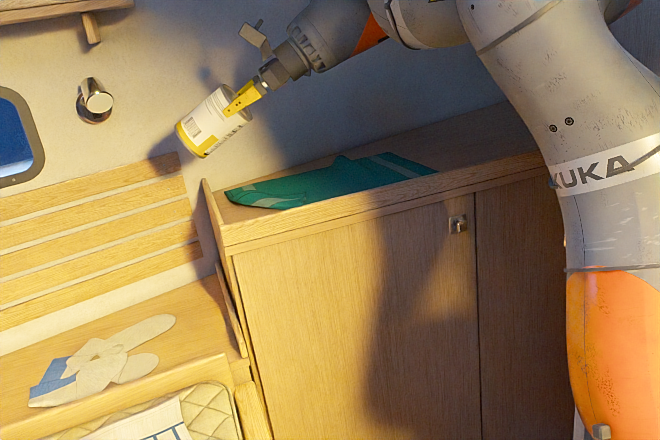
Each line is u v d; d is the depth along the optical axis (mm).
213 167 1259
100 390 951
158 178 1195
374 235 1053
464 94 1635
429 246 1102
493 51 501
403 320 1145
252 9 1211
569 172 513
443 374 1234
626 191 477
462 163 1205
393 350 1164
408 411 1239
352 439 1214
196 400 882
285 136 1341
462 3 510
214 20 1171
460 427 1311
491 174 1081
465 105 1650
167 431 812
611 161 480
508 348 1271
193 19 1147
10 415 924
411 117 1545
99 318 1198
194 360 943
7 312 1090
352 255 1052
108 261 1175
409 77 1504
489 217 1125
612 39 474
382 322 1130
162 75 1142
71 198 1101
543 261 1214
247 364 991
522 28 469
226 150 1265
